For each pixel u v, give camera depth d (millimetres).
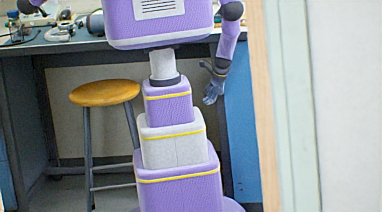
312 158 1600
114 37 3659
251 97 4166
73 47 4197
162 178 3849
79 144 5098
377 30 1525
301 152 1599
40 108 5063
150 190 3863
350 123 1583
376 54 1539
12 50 4243
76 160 5127
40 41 4290
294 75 1558
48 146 5051
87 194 4370
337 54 1548
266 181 1805
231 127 4225
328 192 1629
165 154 3861
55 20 4551
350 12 1522
